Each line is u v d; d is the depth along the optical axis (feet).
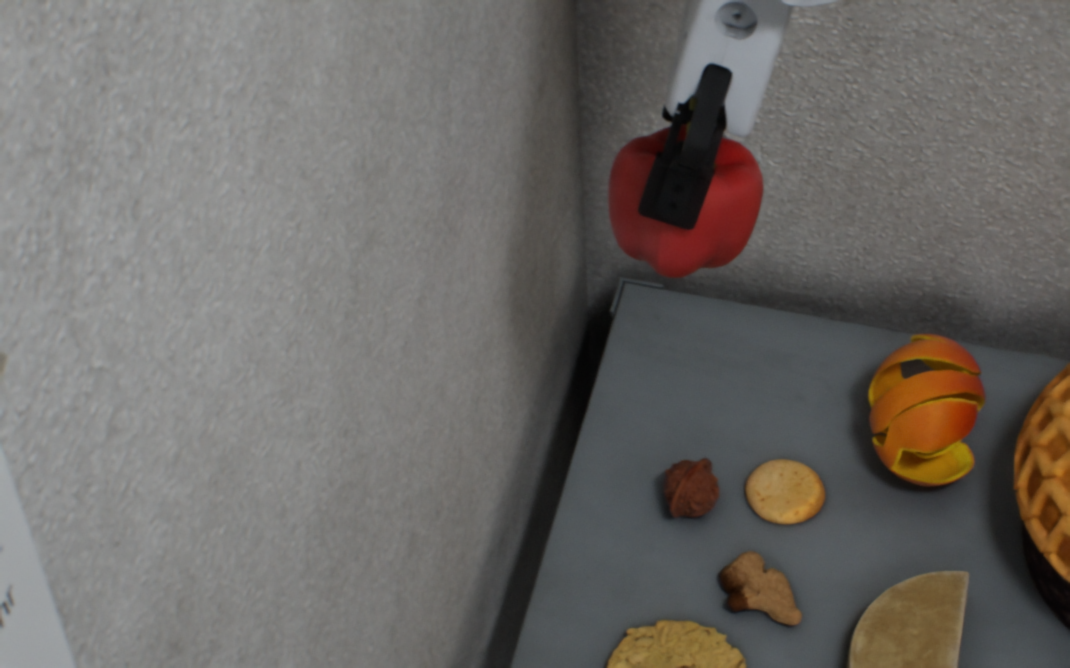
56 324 2.831
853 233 5.868
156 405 3.213
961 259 5.868
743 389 5.869
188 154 3.165
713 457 5.754
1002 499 5.717
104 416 3.034
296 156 3.621
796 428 5.810
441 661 5.265
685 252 4.618
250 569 3.759
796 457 5.763
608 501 5.674
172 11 3.020
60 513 2.946
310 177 3.709
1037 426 5.463
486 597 5.631
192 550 3.466
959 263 5.880
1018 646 5.494
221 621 3.660
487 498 5.444
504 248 5.159
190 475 3.399
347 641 4.430
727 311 6.000
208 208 3.278
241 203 3.410
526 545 6.012
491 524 5.539
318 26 3.615
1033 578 5.582
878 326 6.120
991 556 5.627
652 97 5.636
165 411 3.252
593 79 5.626
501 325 5.266
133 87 2.937
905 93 5.474
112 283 2.982
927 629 5.400
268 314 3.622
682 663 5.394
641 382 5.870
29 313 2.748
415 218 4.377
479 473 5.311
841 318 6.123
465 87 4.573
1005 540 5.653
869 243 5.885
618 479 5.710
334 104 3.765
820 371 5.907
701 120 4.310
